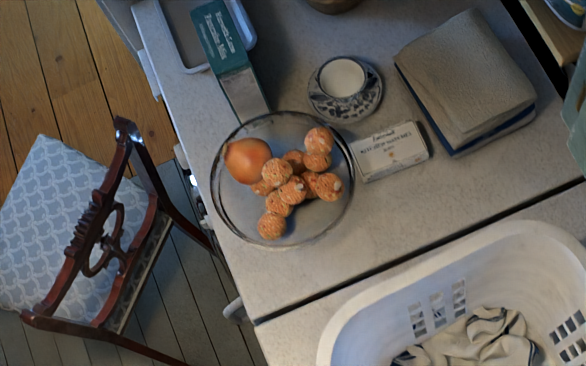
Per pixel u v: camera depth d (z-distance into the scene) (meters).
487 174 1.343
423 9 1.450
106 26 2.625
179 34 1.496
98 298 1.844
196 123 1.440
